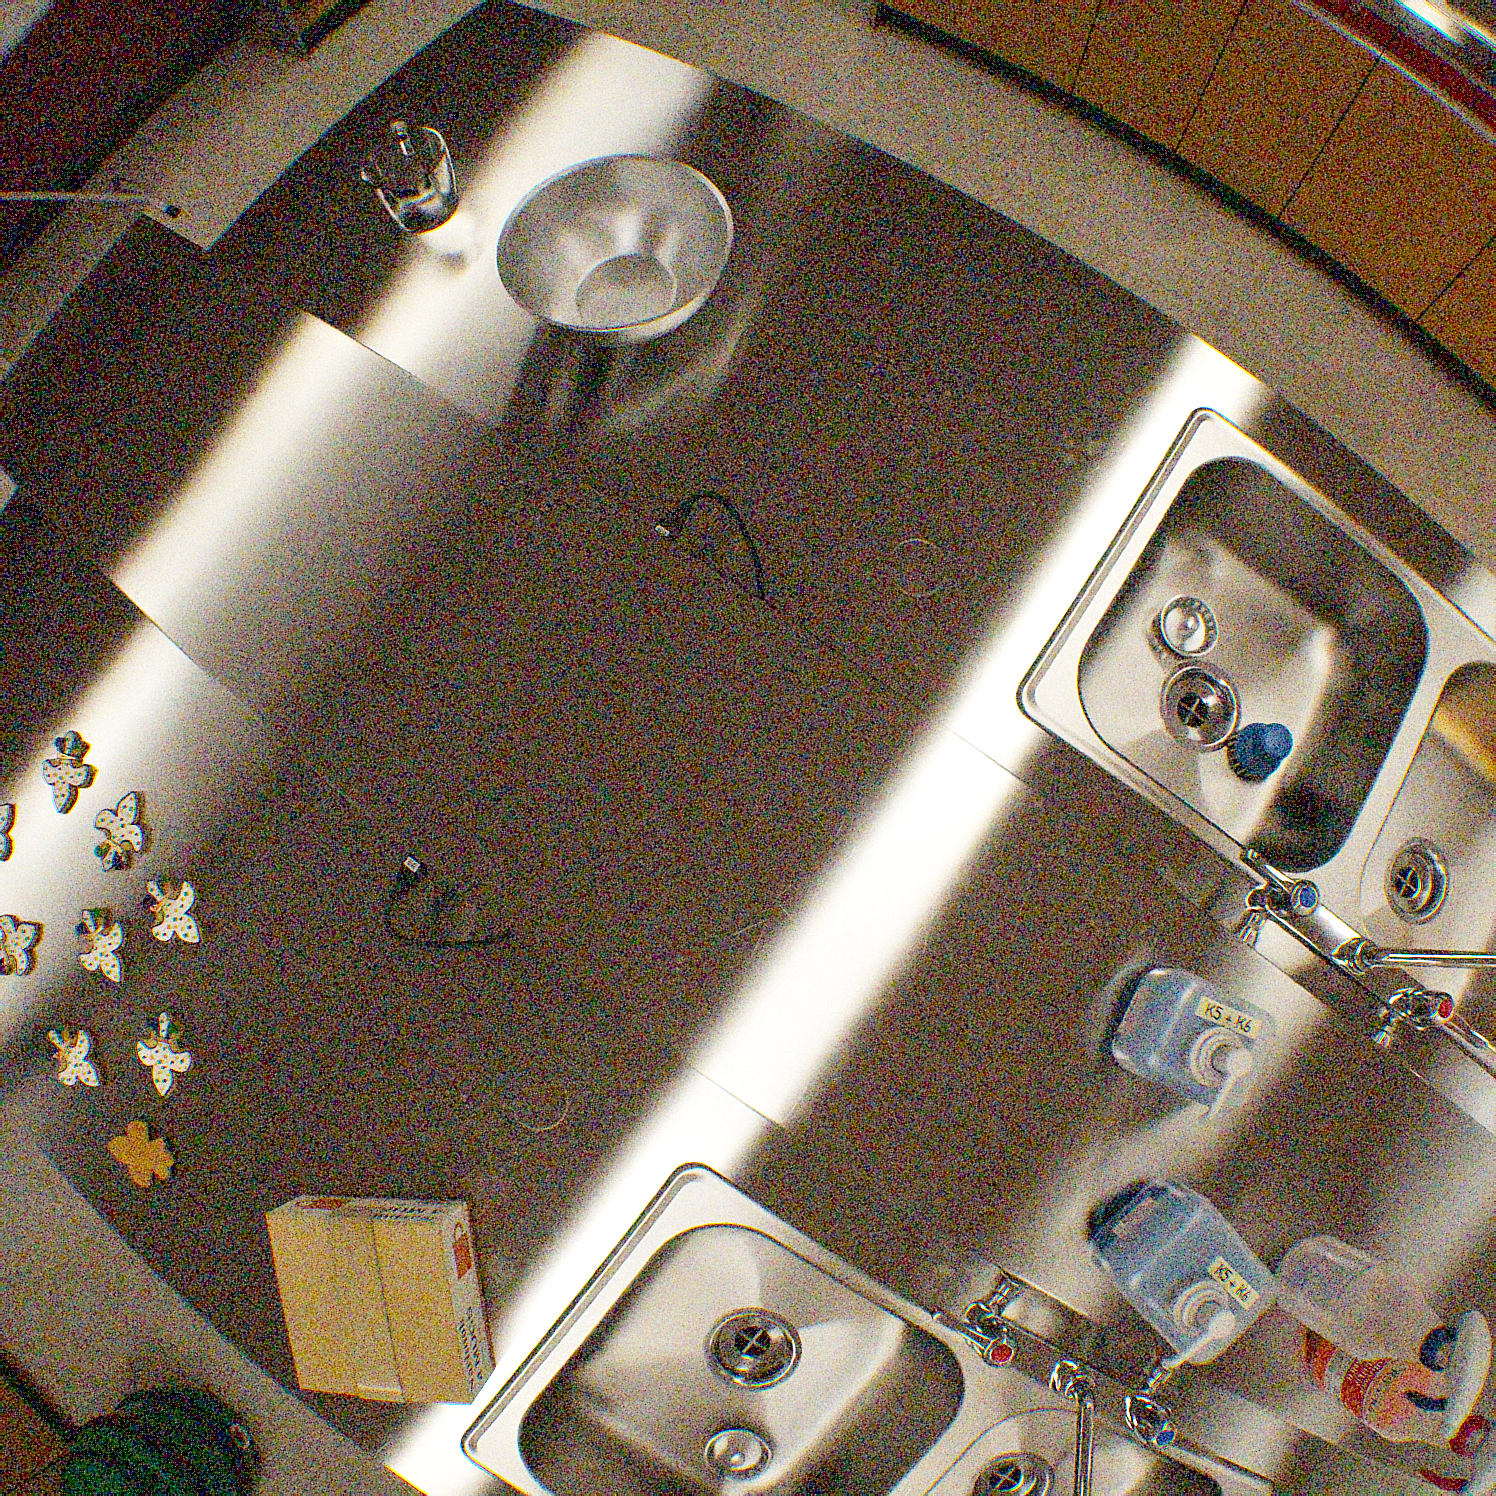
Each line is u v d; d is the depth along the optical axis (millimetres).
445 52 1214
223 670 896
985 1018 844
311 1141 960
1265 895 887
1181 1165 819
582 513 921
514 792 877
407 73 1208
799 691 892
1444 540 1081
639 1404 1082
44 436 947
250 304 970
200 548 918
